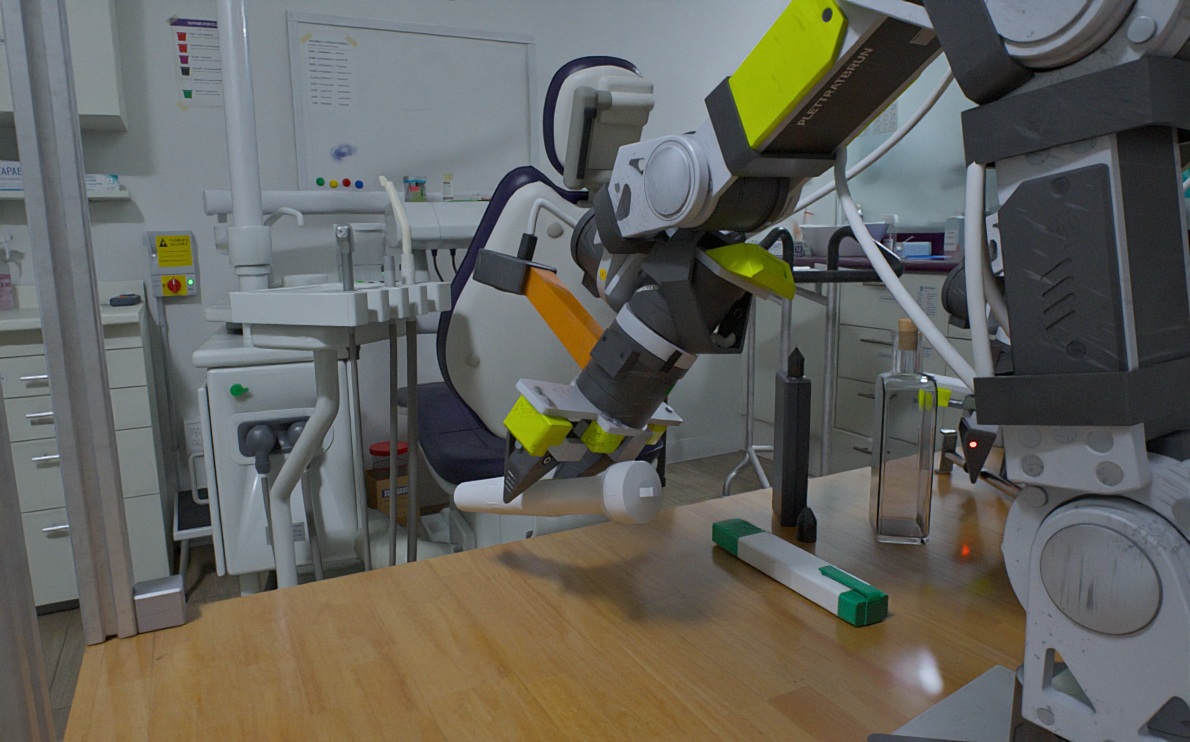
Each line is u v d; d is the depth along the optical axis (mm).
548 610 533
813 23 331
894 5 292
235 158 1585
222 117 2516
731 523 637
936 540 637
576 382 495
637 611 529
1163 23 229
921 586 555
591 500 473
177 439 2573
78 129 467
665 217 420
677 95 3289
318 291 1190
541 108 3018
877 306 2881
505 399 1428
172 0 2402
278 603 550
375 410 2893
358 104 2694
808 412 655
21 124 437
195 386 2598
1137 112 235
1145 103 234
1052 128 255
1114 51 241
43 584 2115
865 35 317
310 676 456
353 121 2695
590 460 532
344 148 2695
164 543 2243
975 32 264
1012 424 266
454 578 587
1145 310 254
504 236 1280
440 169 2861
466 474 1493
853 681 439
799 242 3538
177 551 2590
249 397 1494
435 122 2826
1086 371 255
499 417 1450
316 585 578
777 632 496
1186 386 263
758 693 430
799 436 659
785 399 655
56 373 463
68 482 474
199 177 2512
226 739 398
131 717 417
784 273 442
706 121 399
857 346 2988
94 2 2052
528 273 519
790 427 658
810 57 335
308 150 2642
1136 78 235
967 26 266
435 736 398
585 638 494
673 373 469
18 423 2035
